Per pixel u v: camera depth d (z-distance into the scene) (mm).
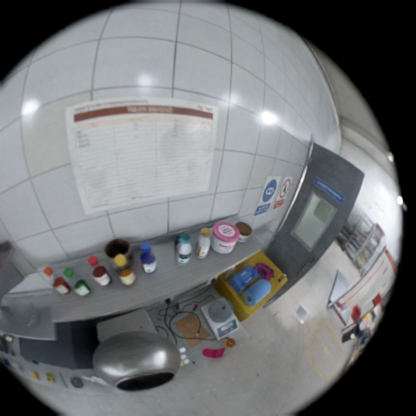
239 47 158
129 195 381
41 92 96
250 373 821
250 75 253
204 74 233
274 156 560
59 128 189
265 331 1279
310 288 1674
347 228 2312
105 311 311
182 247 419
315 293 1556
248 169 533
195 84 251
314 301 1434
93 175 300
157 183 398
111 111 226
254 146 469
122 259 332
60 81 109
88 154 263
